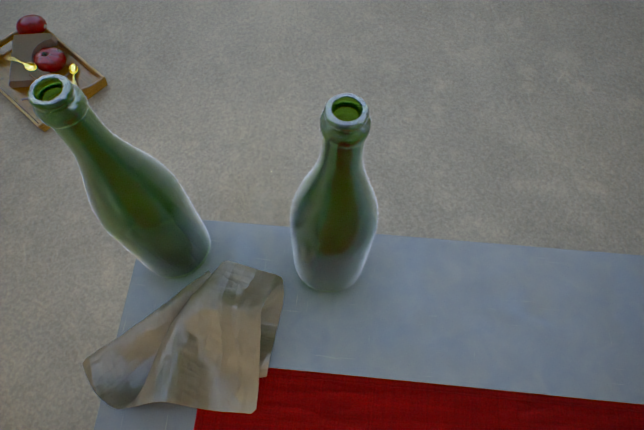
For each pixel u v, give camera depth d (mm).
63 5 1777
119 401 457
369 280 538
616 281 535
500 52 1668
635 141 1510
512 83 1611
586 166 1472
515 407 479
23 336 1259
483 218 1398
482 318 519
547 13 1749
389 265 545
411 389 487
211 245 556
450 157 1487
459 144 1507
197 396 458
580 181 1450
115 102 1584
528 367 497
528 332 512
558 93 1592
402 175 1460
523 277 538
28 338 1257
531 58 1656
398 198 1427
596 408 478
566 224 1389
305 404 482
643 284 534
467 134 1523
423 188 1441
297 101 1580
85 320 1277
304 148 1503
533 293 530
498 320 518
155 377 446
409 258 548
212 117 1555
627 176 1456
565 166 1472
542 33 1707
